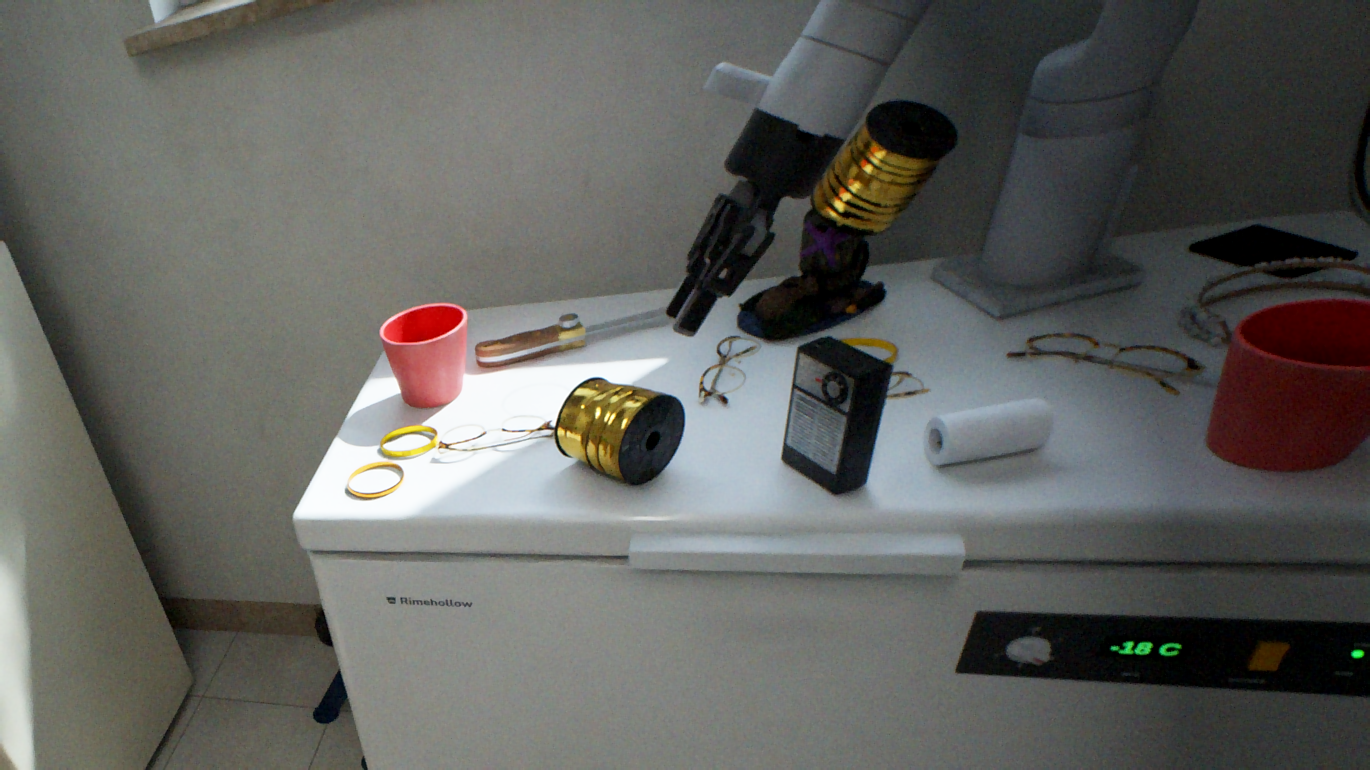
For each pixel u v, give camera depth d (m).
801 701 0.957
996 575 0.787
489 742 1.188
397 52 1.264
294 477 1.867
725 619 0.919
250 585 2.146
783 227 1.245
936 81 1.089
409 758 1.275
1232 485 0.707
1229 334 0.817
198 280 1.627
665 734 1.063
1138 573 0.747
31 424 1.531
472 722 1.172
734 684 0.974
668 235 1.302
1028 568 0.780
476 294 1.462
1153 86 0.830
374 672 1.173
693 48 1.146
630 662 1.005
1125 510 0.719
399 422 1.124
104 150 1.519
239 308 1.637
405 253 1.457
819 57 0.682
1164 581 0.743
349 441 1.123
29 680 1.570
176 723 2.080
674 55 1.157
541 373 1.120
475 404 1.107
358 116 1.340
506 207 1.354
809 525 0.813
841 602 0.859
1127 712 0.835
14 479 1.502
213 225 1.543
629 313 1.172
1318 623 0.724
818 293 1.027
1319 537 0.680
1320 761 0.804
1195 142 1.051
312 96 1.344
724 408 0.962
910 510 0.780
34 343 1.525
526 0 1.172
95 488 1.707
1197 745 0.834
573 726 1.109
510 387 1.115
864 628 0.869
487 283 1.443
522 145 1.289
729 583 0.888
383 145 1.355
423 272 1.468
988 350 0.912
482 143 1.305
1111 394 0.817
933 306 0.996
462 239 1.410
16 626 1.531
